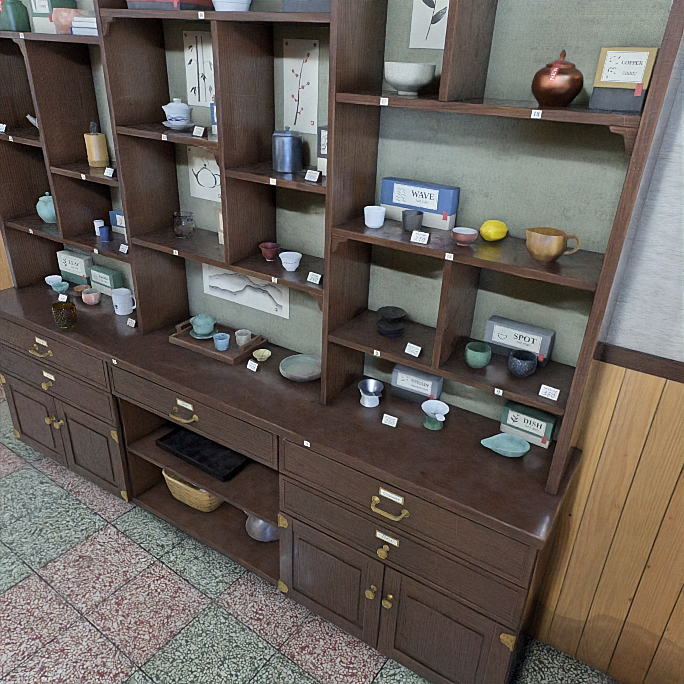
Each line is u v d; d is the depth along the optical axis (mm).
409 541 1538
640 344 1424
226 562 2162
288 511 1777
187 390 1792
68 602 1988
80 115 2072
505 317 1565
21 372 2394
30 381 2376
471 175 1474
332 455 1548
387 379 1861
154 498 2320
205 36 1753
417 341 1606
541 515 1350
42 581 2061
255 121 1659
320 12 1293
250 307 2077
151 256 2029
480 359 1454
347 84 1374
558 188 1375
